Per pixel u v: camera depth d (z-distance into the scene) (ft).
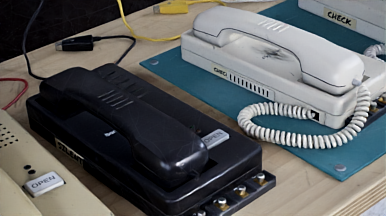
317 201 1.918
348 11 2.702
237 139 1.991
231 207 1.875
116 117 1.931
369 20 2.635
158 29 2.828
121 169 1.907
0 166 1.911
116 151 1.969
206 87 2.420
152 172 1.838
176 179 1.823
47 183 1.826
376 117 2.206
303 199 1.927
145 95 2.210
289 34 2.276
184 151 1.833
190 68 2.535
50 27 3.754
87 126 2.079
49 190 1.818
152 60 2.588
